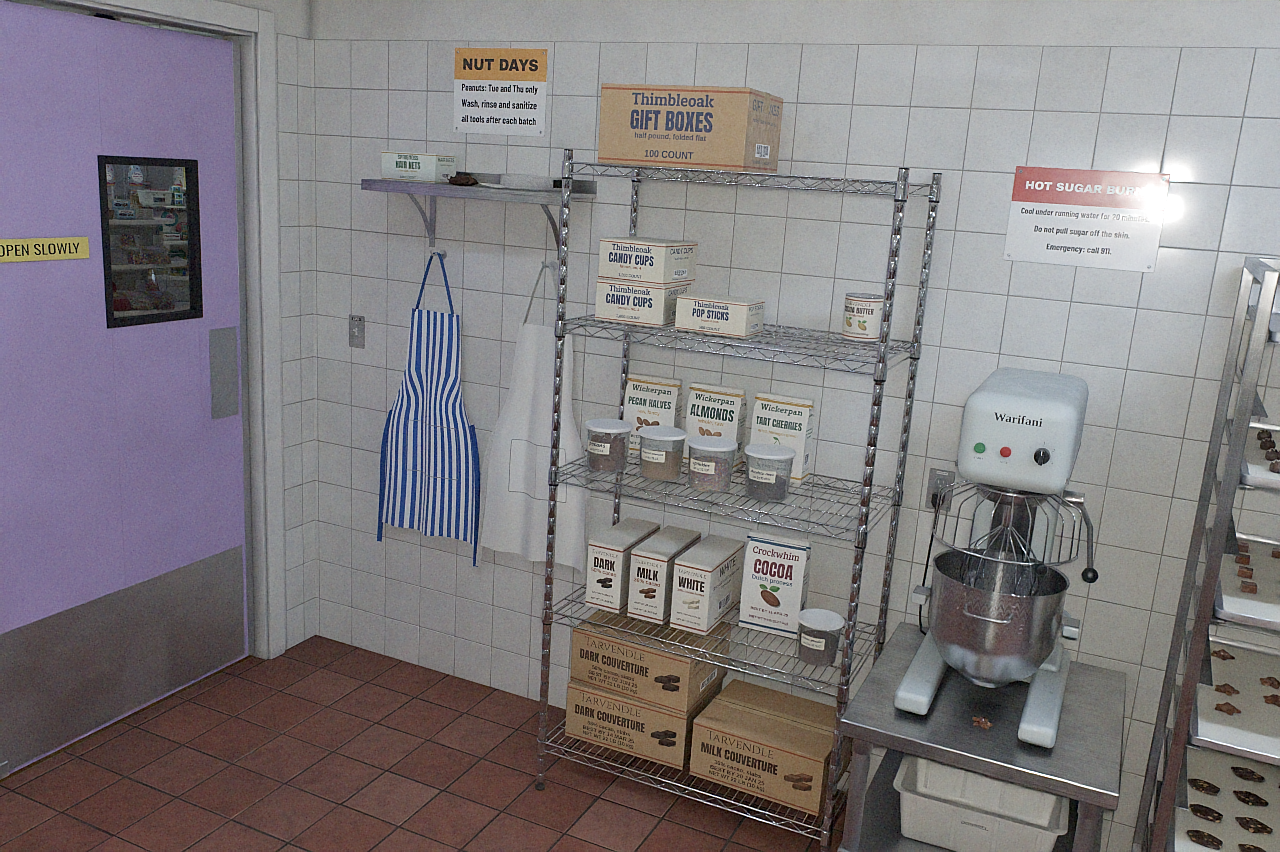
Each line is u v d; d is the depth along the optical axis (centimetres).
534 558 350.6
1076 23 259.5
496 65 329.3
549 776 323.6
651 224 317.1
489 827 296.8
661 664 298.7
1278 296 251.7
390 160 332.1
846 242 293.1
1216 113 250.2
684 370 321.2
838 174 290.6
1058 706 246.8
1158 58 253.2
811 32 287.0
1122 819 289.9
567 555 348.5
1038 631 237.8
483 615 371.5
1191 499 267.8
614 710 307.6
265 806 299.8
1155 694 280.2
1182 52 250.9
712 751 295.3
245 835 286.8
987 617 233.7
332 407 383.6
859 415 300.6
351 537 391.5
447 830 294.3
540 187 312.6
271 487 372.4
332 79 357.0
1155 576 274.8
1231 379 254.0
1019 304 276.8
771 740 287.9
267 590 380.7
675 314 290.2
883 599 302.7
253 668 379.1
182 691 359.8
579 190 324.9
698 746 297.0
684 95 264.5
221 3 321.3
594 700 309.8
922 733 242.3
